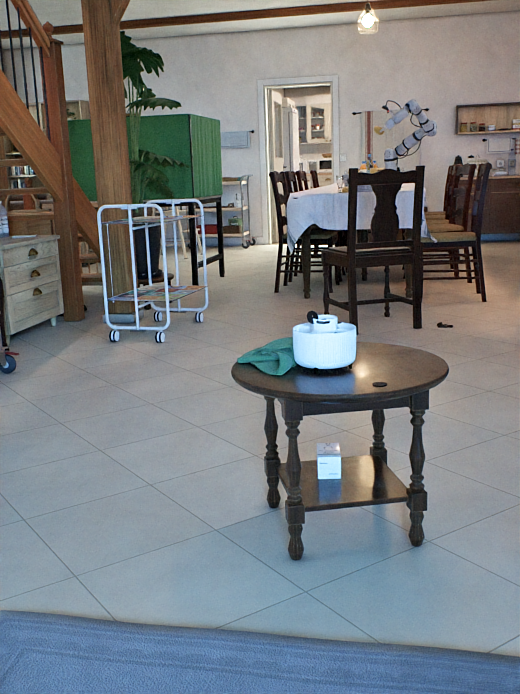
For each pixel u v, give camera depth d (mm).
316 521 2122
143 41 10103
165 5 8178
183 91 10148
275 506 2212
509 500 2208
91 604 1751
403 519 2114
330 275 6060
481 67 9399
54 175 4967
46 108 4902
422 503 1924
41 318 4845
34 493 2388
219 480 2434
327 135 14225
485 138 9569
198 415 3102
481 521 2084
